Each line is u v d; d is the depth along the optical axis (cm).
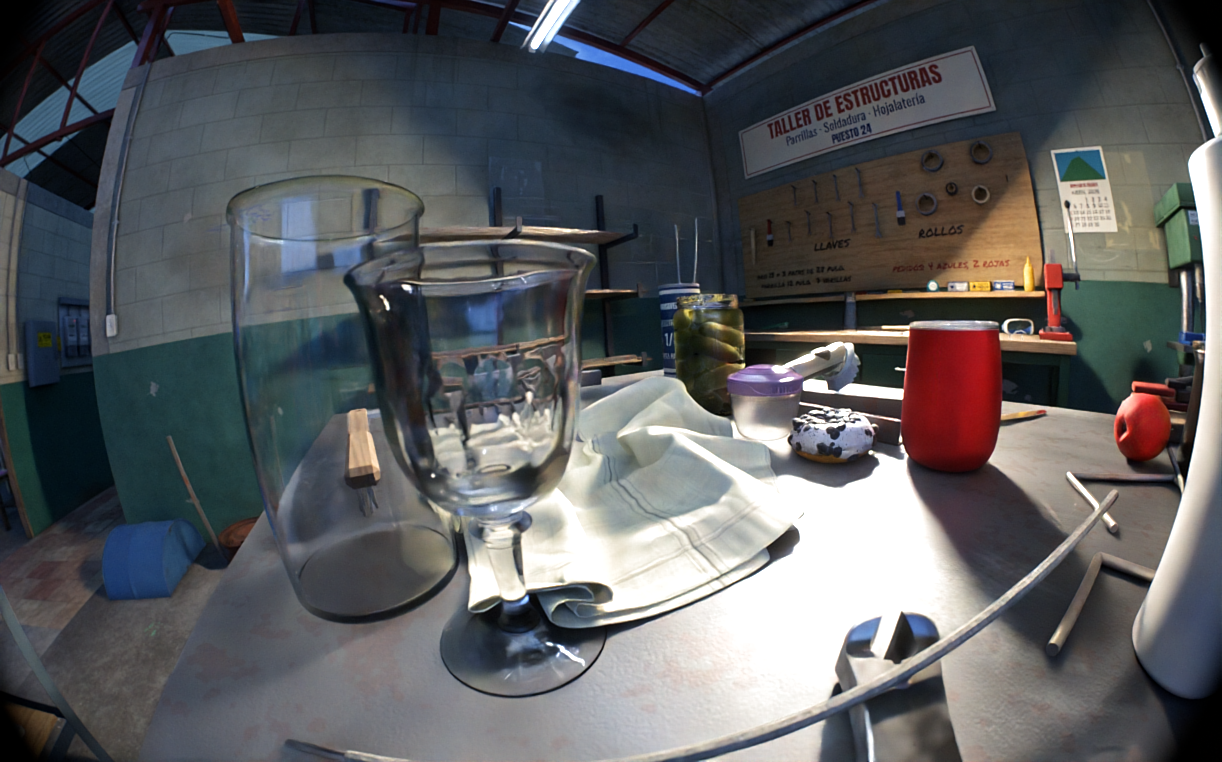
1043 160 97.7
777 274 265.0
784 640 12.4
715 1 194.7
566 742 9.0
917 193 165.3
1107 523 9.8
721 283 314.3
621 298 240.1
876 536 18.0
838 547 17.9
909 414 25.8
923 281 174.0
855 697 7.1
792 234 247.6
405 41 173.6
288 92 144.7
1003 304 136.0
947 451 22.4
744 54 250.6
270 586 15.1
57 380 115.8
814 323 246.4
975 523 16.1
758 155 258.1
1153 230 53.2
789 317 264.0
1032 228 112.7
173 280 127.1
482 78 202.7
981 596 10.9
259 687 8.6
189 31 134.4
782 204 249.5
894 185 176.4
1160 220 45.4
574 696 10.9
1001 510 16.3
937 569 13.7
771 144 245.7
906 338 137.1
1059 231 100.8
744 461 31.1
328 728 8.0
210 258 138.4
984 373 20.4
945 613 10.9
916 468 25.3
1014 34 81.6
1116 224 71.5
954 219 150.1
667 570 17.6
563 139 235.3
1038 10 61.7
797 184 235.1
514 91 214.4
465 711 10.0
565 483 28.2
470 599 15.7
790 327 264.5
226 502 150.2
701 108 292.9
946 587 12.3
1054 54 67.6
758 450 31.8
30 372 84.2
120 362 110.6
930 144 151.0
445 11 200.2
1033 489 17.0
